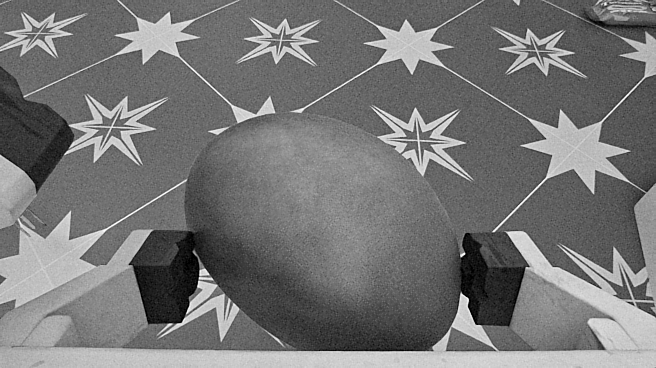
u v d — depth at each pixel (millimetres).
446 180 395
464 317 318
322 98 462
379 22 549
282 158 97
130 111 449
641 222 359
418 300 83
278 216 89
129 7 570
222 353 60
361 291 80
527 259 94
